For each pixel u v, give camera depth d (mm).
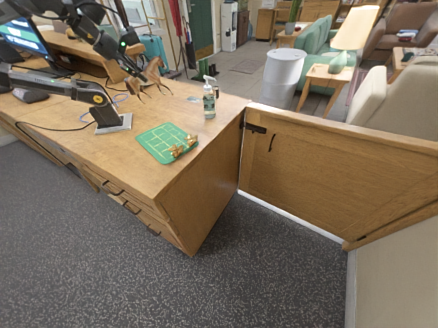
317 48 2803
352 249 1152
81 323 999
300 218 1241
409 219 795
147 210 697
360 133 654
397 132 1655
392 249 860
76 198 1560
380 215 867
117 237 1306
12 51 1262
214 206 1081
